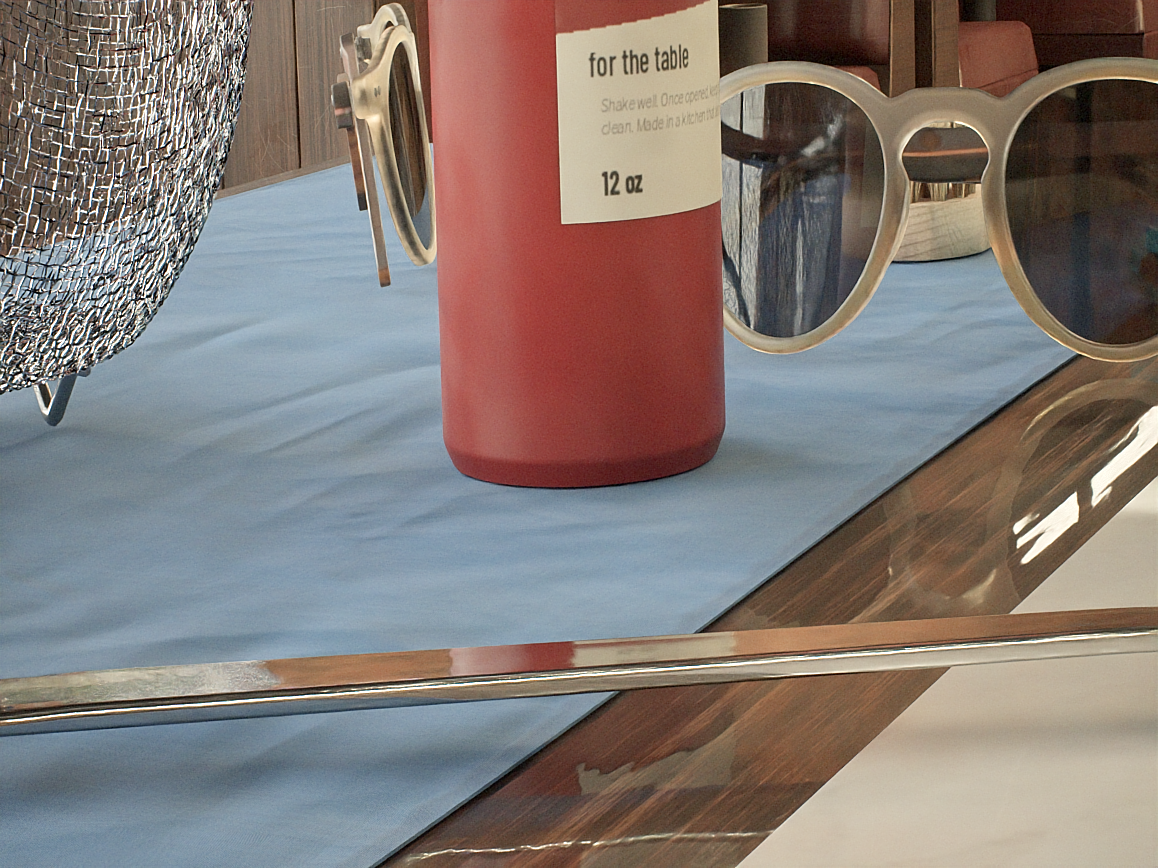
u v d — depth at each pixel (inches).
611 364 23.05
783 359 27.88
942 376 26.78
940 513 22.16
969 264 32.51
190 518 22.94
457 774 16.78
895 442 24.32
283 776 16.89
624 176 22.89
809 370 27.33
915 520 22.00
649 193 22.99
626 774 16.78
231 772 17.00
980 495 22.64
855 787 16.27
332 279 33.54
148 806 16.50
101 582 21.21
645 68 22.87
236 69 24.71
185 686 17.04
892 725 17.28
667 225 23.13
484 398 23.35
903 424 24.95
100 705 16.83
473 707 17.97
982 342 28.22
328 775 16.87
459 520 22.47
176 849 15.82
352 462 24.55
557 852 15.62
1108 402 25.60
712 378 23.70
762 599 20.13
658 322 23.16
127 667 19.13
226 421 26.36
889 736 17.09
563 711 17.81
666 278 23.17
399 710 17.98
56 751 17.53
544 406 23.10
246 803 16.47
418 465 24.32
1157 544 20.88
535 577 20.79
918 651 17.09
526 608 20.03
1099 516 21.85
